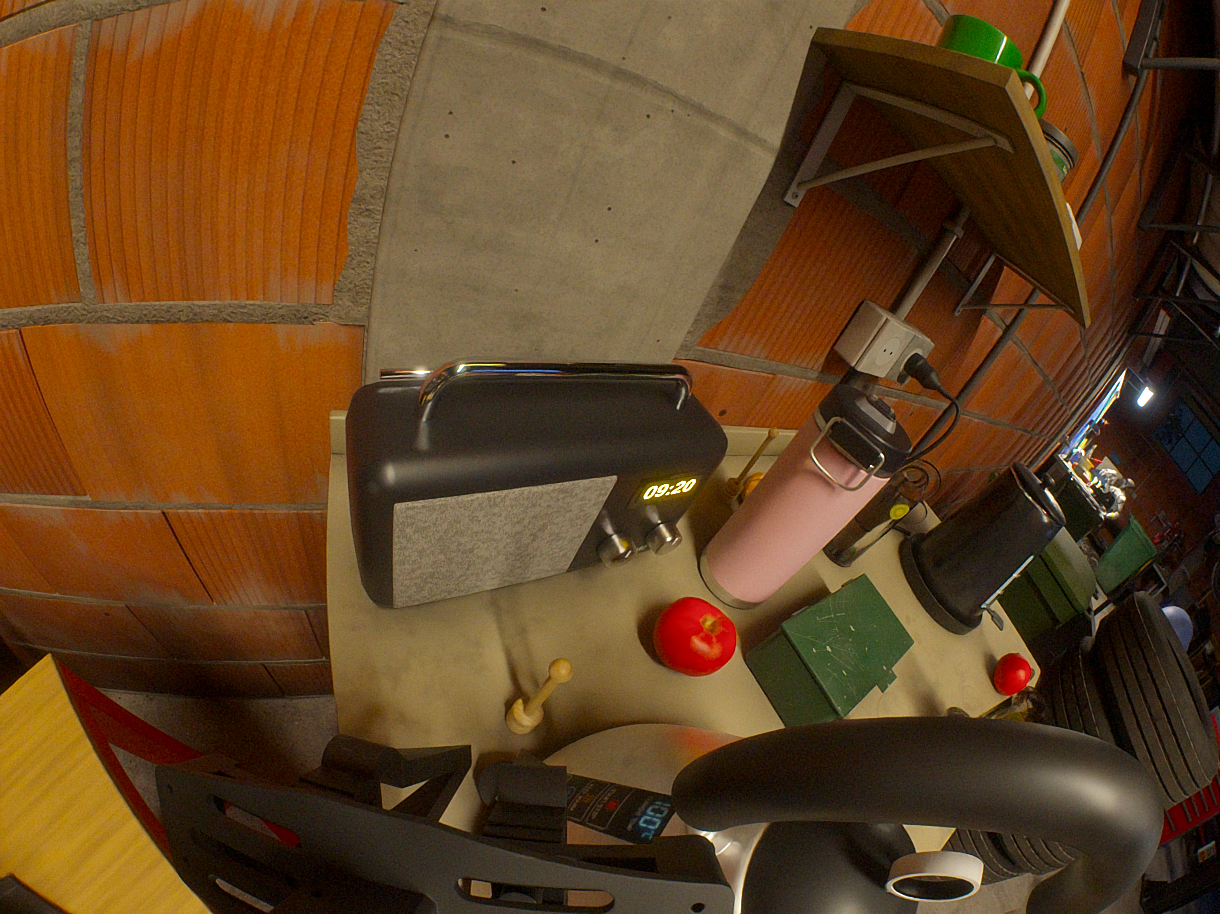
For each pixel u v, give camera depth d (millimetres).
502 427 242
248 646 614
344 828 64
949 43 206
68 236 153
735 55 251
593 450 262
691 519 481
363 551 232
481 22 192
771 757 84
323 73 190
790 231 420
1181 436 3616
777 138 314
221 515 405
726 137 303
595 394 299
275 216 244
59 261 158
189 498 369
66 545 309
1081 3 188
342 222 271
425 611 302
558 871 63
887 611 386
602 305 389
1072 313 461
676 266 384
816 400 667
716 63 254
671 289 401
